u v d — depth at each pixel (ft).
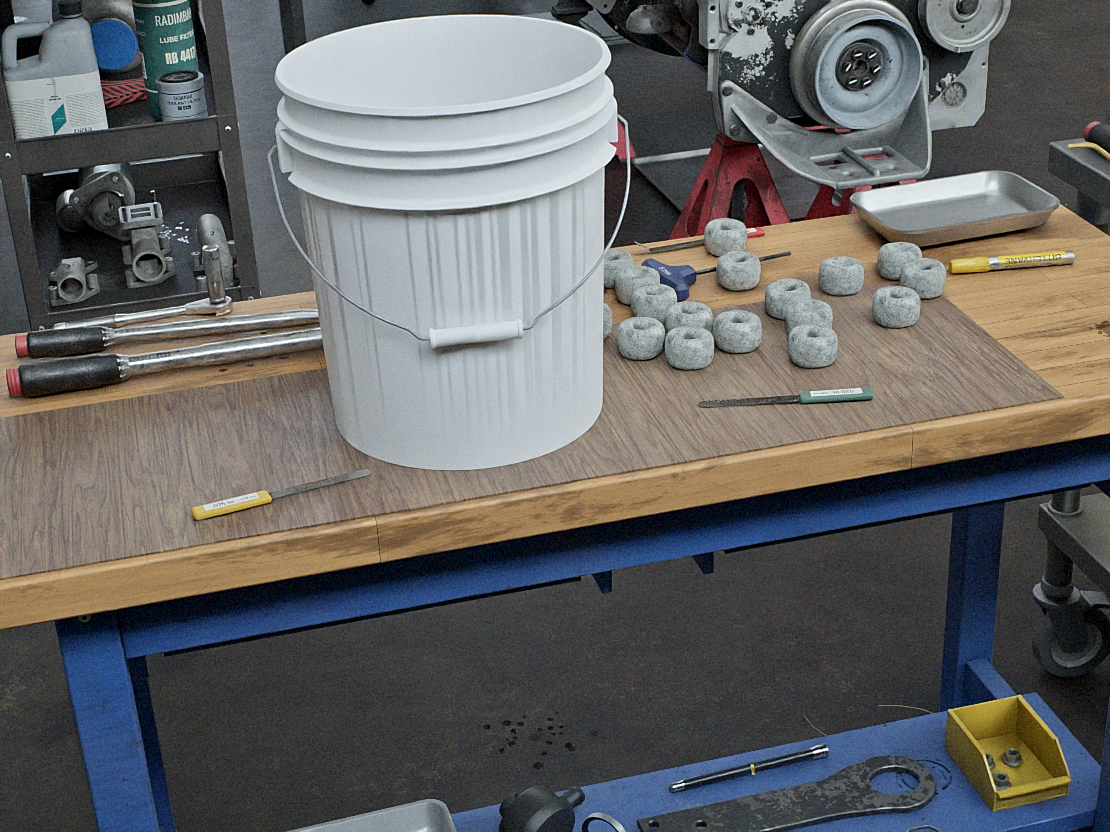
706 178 13.869
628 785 7.259
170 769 8.746
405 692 9.227
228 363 6.234
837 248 6.922
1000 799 6.992
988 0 12.763
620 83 18.605
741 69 12.690
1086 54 18.782
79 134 11.668
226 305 6.599
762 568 10.132
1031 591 9.801
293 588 5.463
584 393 5.569
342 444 5.641
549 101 4.997
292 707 9.155
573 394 5.514
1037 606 9.668
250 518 5.251
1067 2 20.659
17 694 9.365
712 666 9.310
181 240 13.914
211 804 8.495
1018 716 7.386
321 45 5.558
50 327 12.201
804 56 12.560
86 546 5.150
